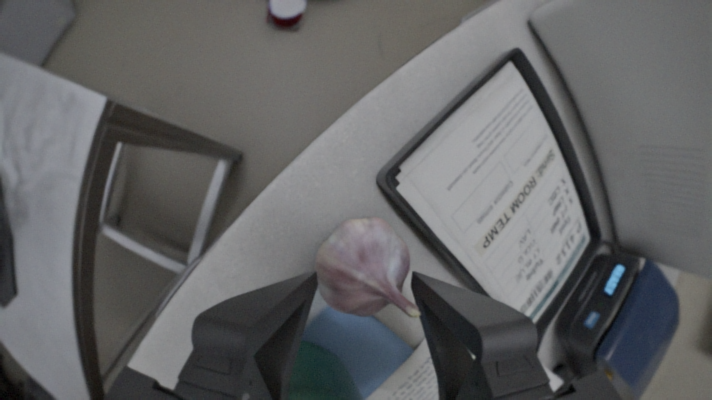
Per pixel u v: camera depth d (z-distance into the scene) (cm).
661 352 15.8
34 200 11.5
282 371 9.0
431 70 16.9
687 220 14.1
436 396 21.6
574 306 24.7
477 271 19.9
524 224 20.7
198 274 14.5
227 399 5.1
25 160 10.2
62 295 13.8
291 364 9.9
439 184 17.6
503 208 19.7
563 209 22.3
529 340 6.5
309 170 15.7
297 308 11.8
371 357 18.7
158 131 27.6
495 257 20.2
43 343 11.9
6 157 8.2
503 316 7.4
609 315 20.1
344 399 11.8
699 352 15.4
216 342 6.3
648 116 13.8
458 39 17.1
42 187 11.9
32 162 10.8
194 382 5.2
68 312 14.1
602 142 21.0
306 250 16.3
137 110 19.9
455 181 18.0
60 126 12.1
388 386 19.6
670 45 7.5
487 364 6.4
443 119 15.5
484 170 18.6
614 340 17.9
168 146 31.4
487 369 6.2
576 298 25.1
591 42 14.3
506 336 6.6
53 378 12.1
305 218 16.0
